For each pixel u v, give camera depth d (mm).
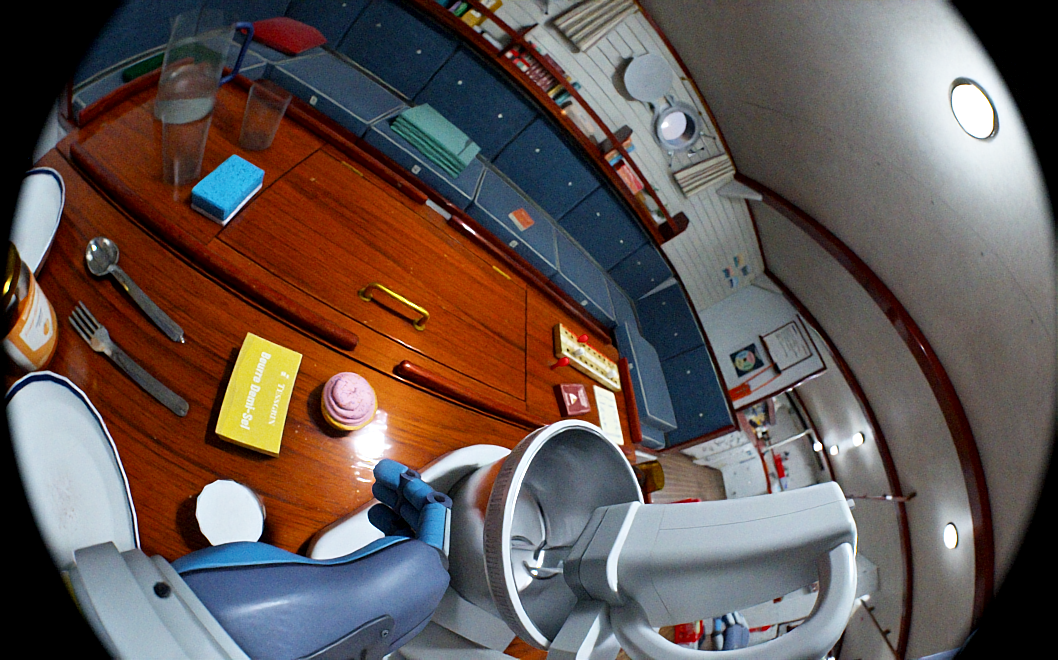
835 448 2216
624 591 157
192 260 179
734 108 1087
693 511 186
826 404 2288
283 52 623
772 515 138
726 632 227
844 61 284
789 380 1875
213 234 205
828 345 1630
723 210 1890
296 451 219
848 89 354
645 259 2218
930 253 358
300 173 334
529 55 1078
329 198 368
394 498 131
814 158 790
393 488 127
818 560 91
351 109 875
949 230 232
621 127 1484
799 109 659
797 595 1624
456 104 1294
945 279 313
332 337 292
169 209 152
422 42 990
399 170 1096
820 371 1678
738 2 437
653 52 1085
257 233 258
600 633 137
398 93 1225
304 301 289
